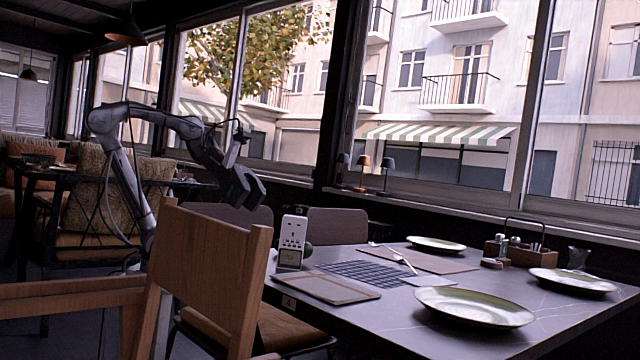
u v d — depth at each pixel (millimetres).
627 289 1394
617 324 1767
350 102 2949
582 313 1021
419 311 869
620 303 1200
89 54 7293
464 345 716
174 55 4976
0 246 3688
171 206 796
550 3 2098
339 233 2000
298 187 3211
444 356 660
